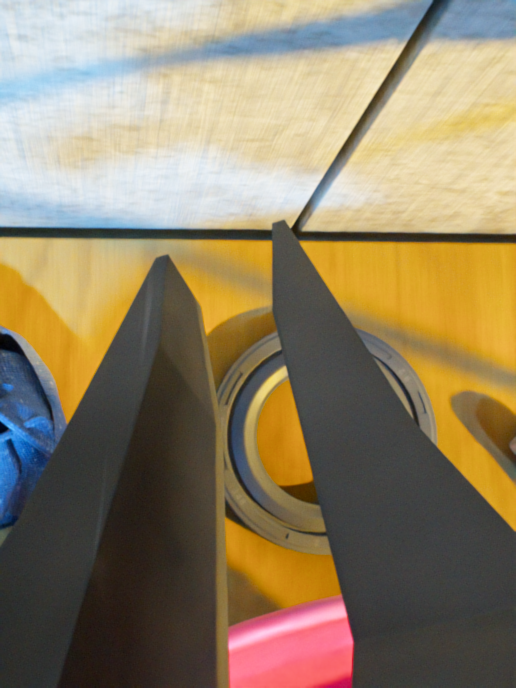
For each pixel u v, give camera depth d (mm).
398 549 92
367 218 366
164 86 253
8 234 379
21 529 108
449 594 87
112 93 256
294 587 358
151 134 284
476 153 302
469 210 358
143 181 323
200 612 122
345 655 262
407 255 378
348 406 105
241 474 354
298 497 362
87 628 99
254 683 267
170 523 118
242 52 235
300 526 354
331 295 117
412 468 97
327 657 261
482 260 381
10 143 289
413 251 378
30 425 322
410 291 376
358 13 218
